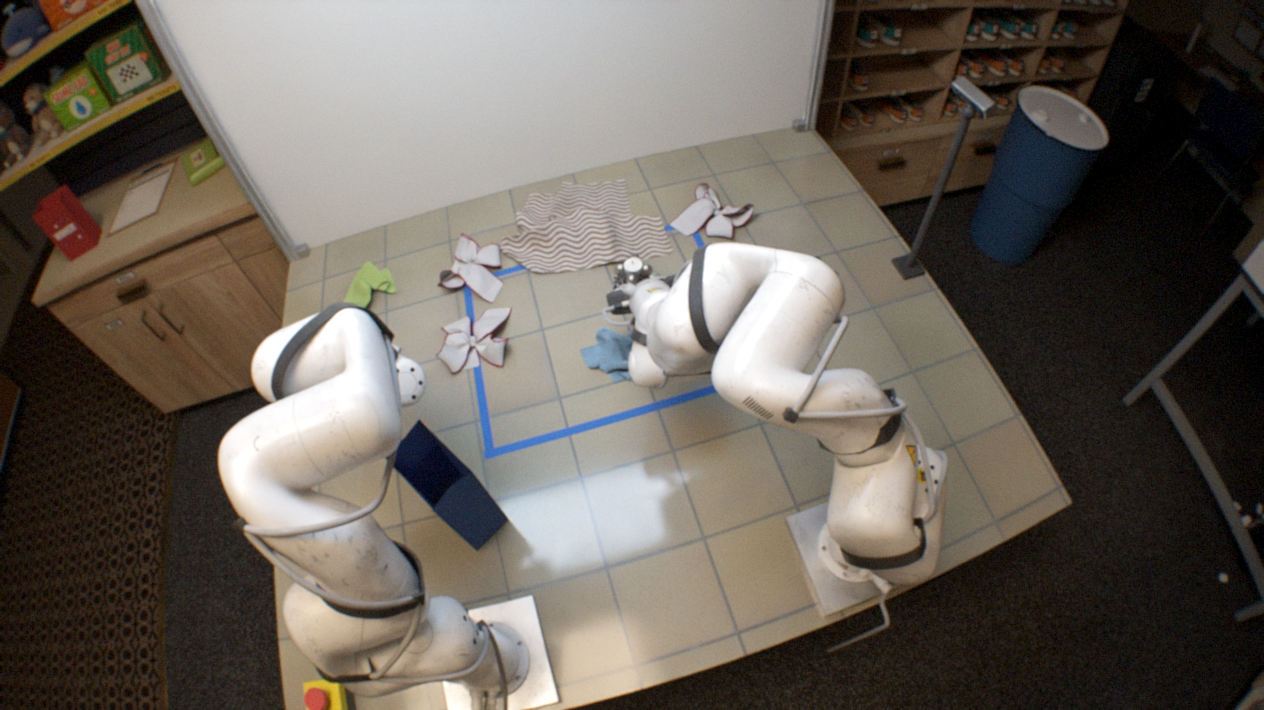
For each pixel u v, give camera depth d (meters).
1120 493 1.655
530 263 1.322
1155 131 2.761
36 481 1.913
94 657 1.479
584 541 0.967
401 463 0.885
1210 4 2.155
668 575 0.925
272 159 1.190
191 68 0.944
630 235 1.358
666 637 0.867
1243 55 2.069
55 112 1.136
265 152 1.169
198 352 1.802
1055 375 1.953
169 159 1.637
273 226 1.300
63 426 2.088
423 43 1.107
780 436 1.054
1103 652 1.363
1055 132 1.736
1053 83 2.202
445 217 1.447
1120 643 1.365
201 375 1.894
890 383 1.099
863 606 0.866
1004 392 1.065
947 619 1.517
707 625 0.873
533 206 1.442
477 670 0.662
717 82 1.398
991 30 1.813
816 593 0.877
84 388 2.212
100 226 1.474
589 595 0.913
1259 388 1.790
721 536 0.957
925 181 2.310
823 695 1.439
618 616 0.891
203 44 0.920
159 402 1.925
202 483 1.911
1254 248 2.044
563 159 1.464
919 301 1.207
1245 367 1.862
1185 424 1.545
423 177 1.377
